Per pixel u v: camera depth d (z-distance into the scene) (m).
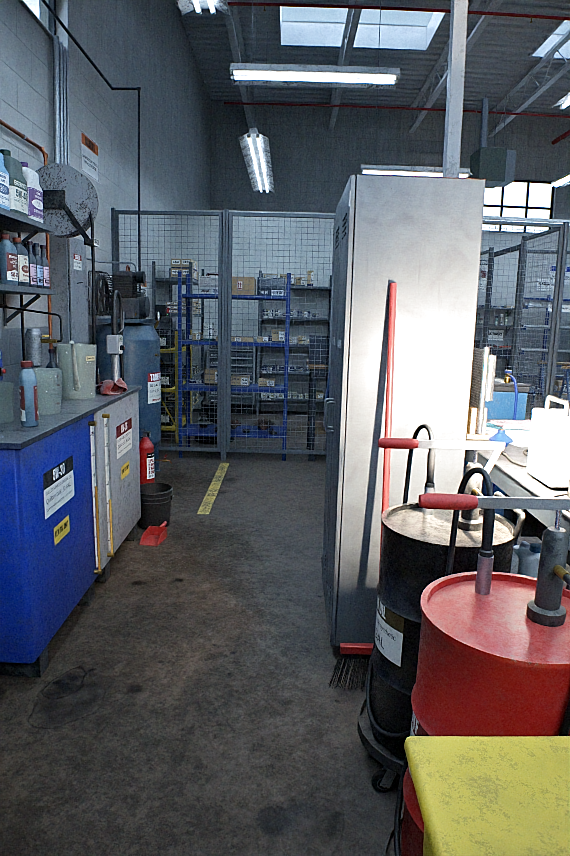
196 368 7.271
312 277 7.615
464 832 0.713
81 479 2.494
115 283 4.422
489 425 2.515
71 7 3.901
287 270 8.026
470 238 2.002
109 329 4.481
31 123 3.405
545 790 0.780
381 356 2.079
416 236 2.003
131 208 5.677
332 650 2.364
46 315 3.759
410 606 1.530
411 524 1.638
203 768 1.710
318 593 2.860
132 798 1.586
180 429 5.448
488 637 1.052
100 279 4.410
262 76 4.123
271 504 4.206
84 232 3.311
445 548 1.455
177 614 2.618
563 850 0.684
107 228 4.954
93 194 3.396
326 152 10.916
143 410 4.602
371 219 1.994
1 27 2.971
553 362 5.249
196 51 8.645
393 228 1.999
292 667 2.240
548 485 1.568
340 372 2.178
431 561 1.478
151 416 4.670
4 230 3.146
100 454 2.747
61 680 2.104
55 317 3.821
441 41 8.073
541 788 0.784
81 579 2.517
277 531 3.679
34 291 2.981
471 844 0.695
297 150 10.913
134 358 4.492
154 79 6.369
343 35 7.917
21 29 3.197
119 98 5.121
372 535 2.201
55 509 2.211
